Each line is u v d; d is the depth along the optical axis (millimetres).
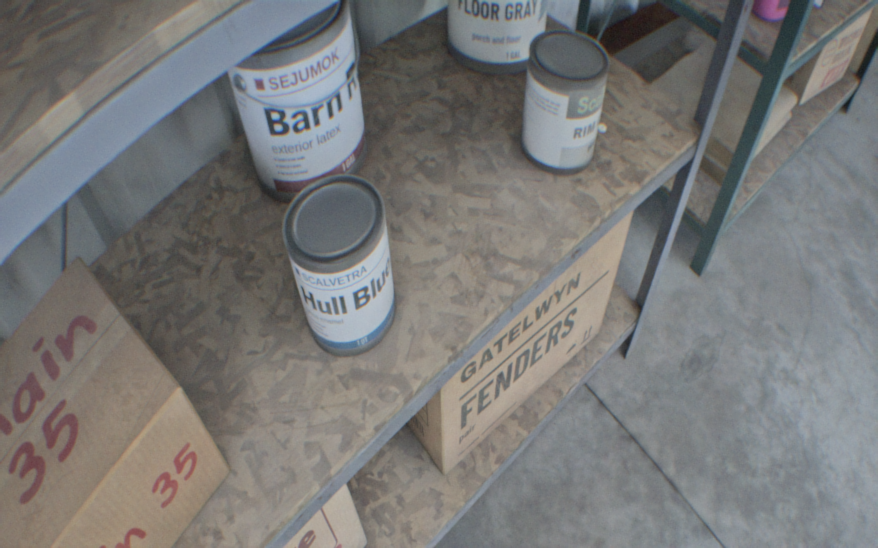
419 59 798
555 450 1142
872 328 1255
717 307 1259
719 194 1100
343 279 523
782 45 790
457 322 631
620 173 711
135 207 894
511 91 768
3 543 407
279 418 597
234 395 607
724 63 636
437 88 771
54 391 455
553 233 674
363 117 752
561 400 1052
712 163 1209
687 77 1244
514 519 1098
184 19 208
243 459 583
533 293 669
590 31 1545
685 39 1447
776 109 1222
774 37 860
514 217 682
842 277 1306
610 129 742
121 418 443
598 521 1095
